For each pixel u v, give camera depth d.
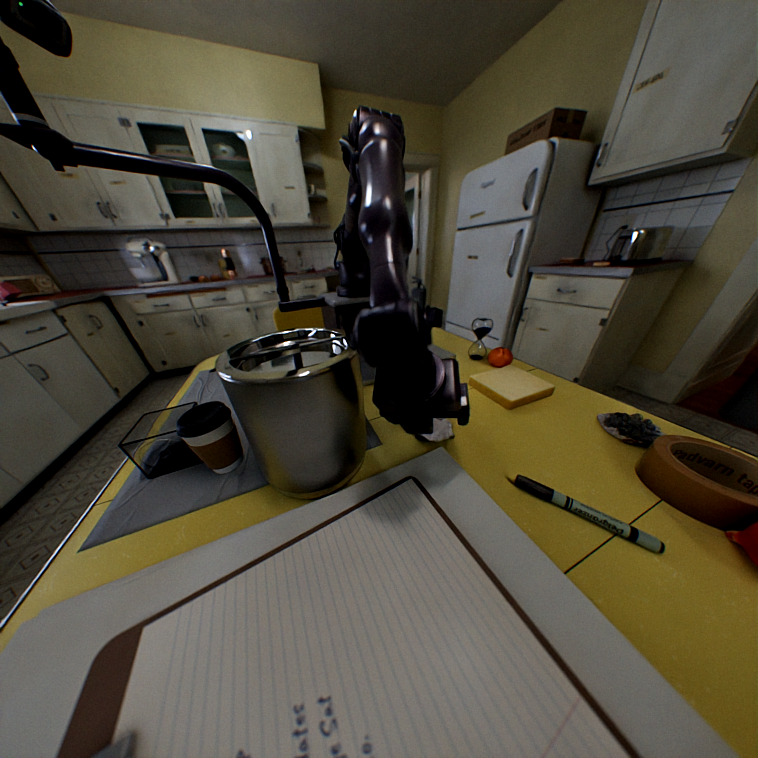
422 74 2.164
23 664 0.173
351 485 0.314
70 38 0.274
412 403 0.211
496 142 2.227
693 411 1.464
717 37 0.978
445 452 0.331
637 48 1.168
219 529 0.272
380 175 0.202
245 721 0.144
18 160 1.616
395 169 0.208
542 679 0.151
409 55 1.946
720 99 1.002
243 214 2.429
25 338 1.258
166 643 0.175
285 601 0.193
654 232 1.208
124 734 0.142
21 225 1.673
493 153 2.279
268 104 1.962
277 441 0.241
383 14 1.599
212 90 1.816
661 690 0.147
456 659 0.160
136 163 0.354
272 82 1.916
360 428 0.305
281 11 1.537
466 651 0.163
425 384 0.199
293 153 2.148
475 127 2.392
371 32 1.723
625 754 0.127
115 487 0.334
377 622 0.179
